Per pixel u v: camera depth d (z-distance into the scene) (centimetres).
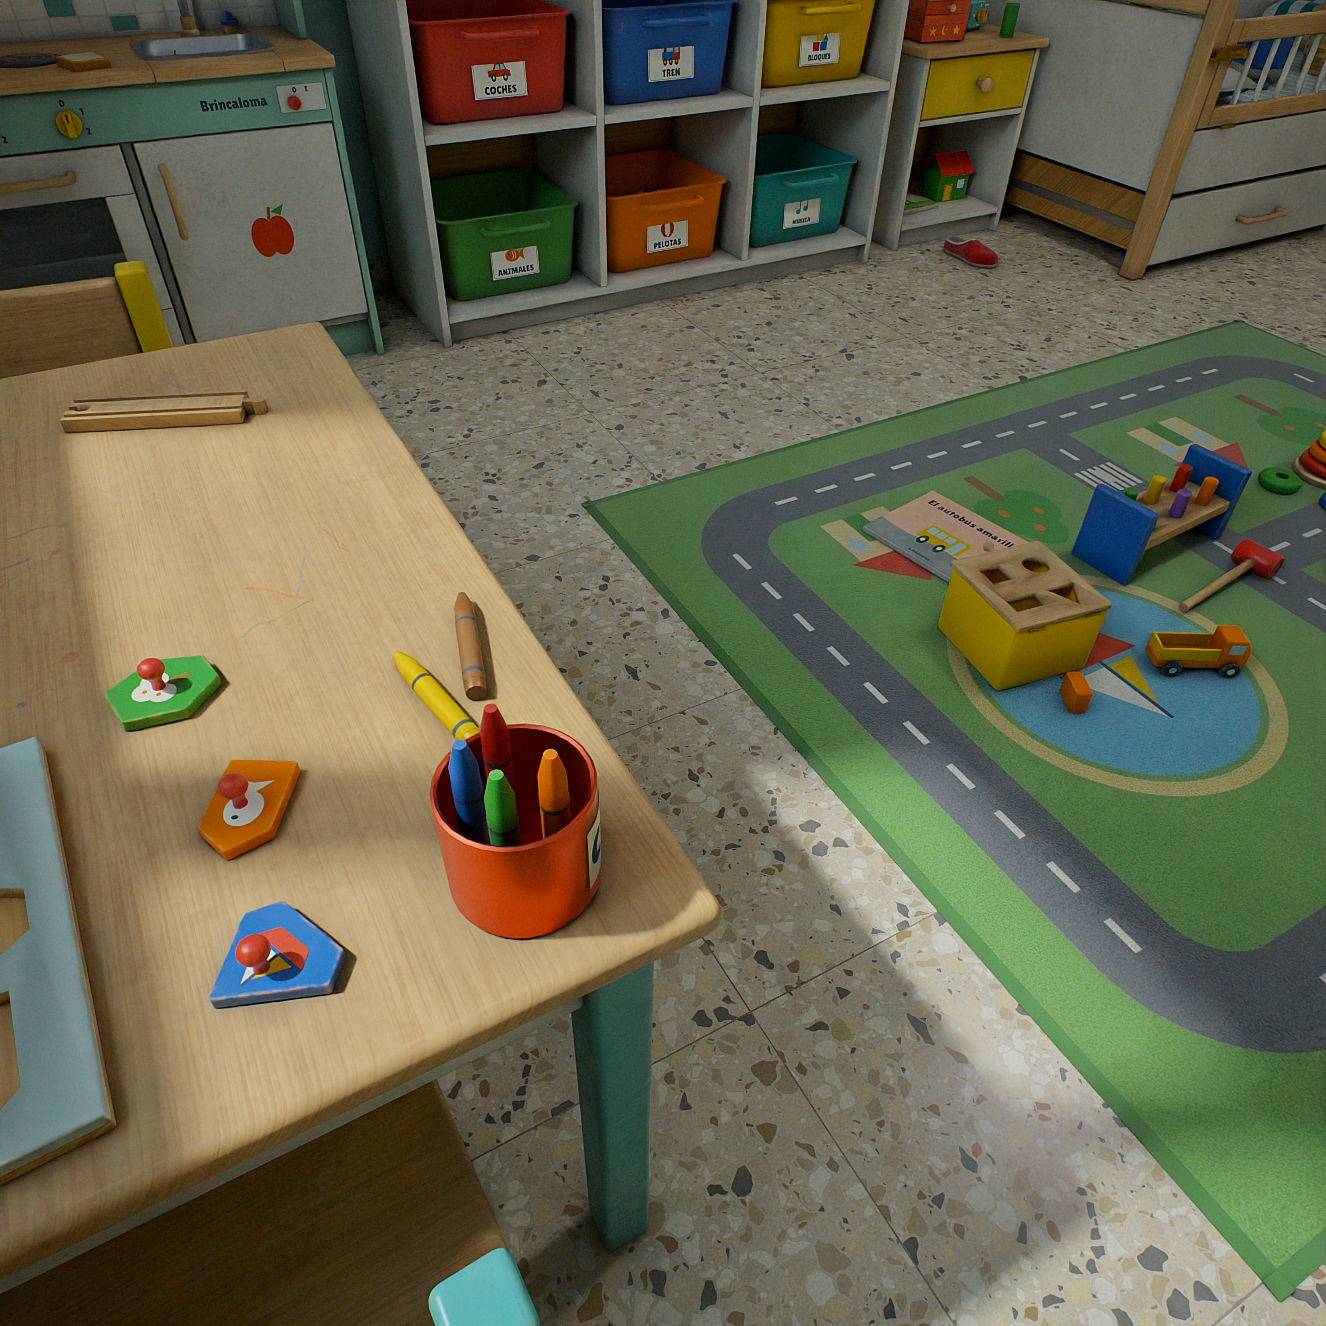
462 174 224.0
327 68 170.6
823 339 215.7
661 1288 77.7
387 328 216.8
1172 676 132.6
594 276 220.1
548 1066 91.2
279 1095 39.7
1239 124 230.6
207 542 68.9
